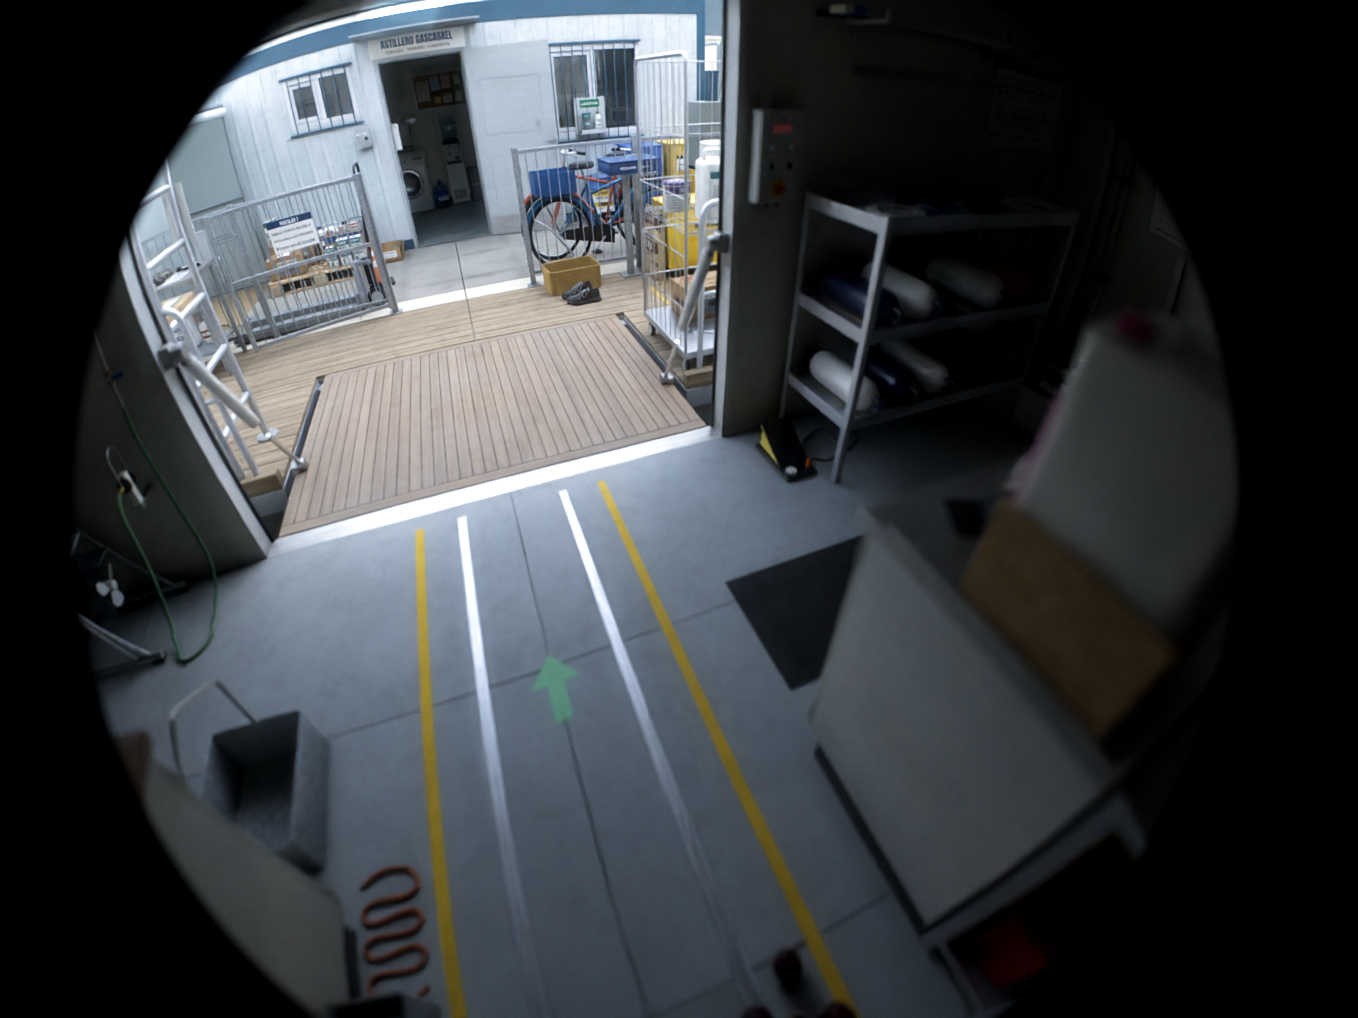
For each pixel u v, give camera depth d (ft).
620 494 8.296
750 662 5.955
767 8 5.686
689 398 11.091
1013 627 2.541
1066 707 2.259
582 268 15.136
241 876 2.770
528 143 19.451
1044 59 7.127
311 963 3.109
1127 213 7.767
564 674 5.915
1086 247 8.664
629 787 4.963
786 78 6.273
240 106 15.308
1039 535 2.286
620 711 5.562
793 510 7.872
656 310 11.934
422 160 25.413
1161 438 1.693
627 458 9.017
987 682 2.724
